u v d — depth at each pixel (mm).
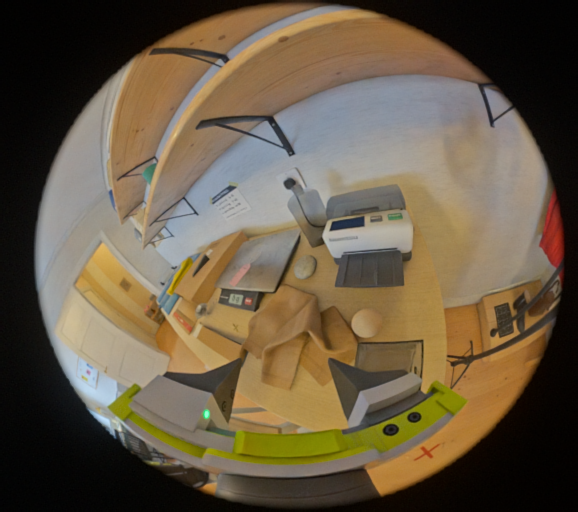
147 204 302
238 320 369
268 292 376
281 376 210
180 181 368
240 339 318
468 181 226
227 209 649
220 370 72
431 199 340
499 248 272
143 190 662
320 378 183
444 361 111
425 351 142
